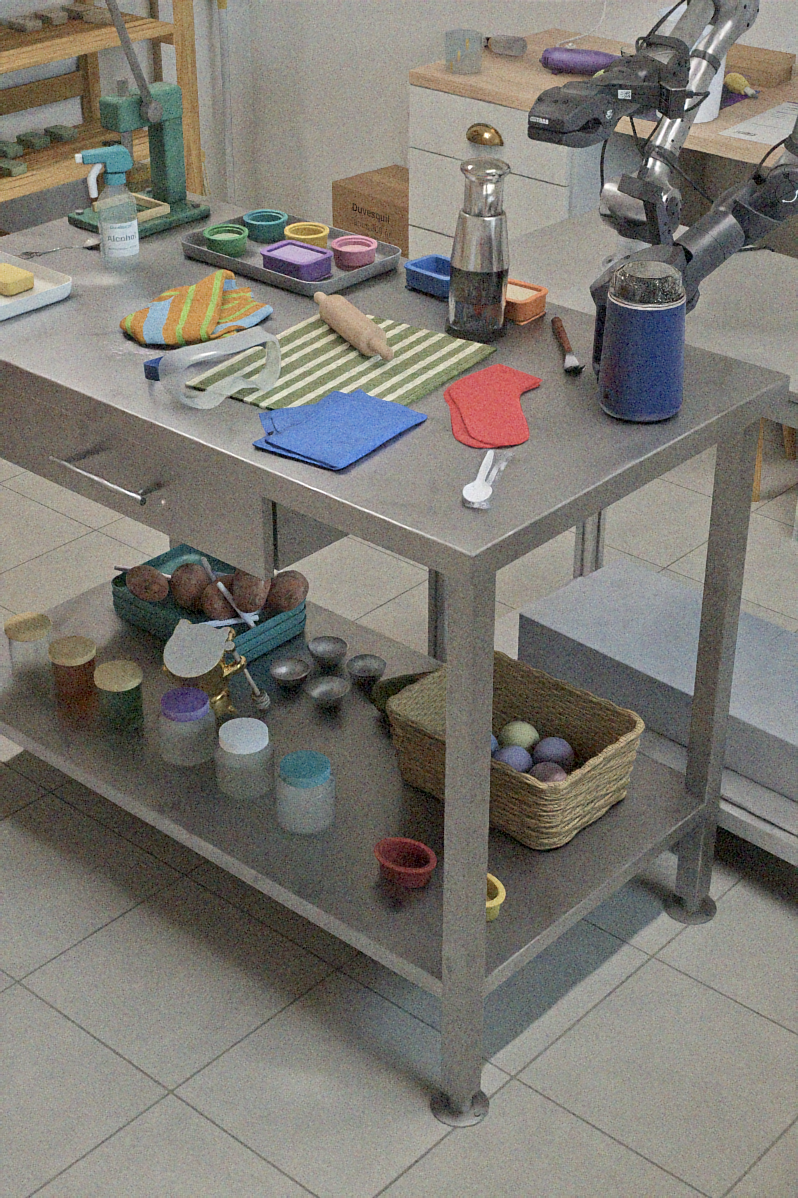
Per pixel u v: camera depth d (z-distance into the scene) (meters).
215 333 2.488
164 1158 2.416
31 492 4.066
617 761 2.639
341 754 2.822
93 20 4.424
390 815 2.689
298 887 2.548
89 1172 2.395
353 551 3.834
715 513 2.498
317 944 2.778
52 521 3.948
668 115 2.511
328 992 2.688
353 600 3.660
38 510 3.992
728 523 2.490
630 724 2.689
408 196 4.603
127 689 2.830
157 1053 2.581
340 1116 2.479
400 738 2.711
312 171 5.142
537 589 3.698
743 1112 2.485
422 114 4.083
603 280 2.474
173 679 2.813
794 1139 2.444
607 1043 2.598
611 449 2.223
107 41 4.282
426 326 2.560
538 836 2.596
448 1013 2.397
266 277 2.691
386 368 2.423
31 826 3.028
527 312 2.557
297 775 2.609
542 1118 2.476
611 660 3.010
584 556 3.417
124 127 2.830
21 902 2.862
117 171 2.685
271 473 2.173
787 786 2.833
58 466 2.409
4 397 2.513
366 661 3.017
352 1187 2.374
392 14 4.735
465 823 2.226
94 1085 2.528
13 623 2.980
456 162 4.070
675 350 2.247
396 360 2.446
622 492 2.192
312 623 3.156
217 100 5.094
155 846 2.983
